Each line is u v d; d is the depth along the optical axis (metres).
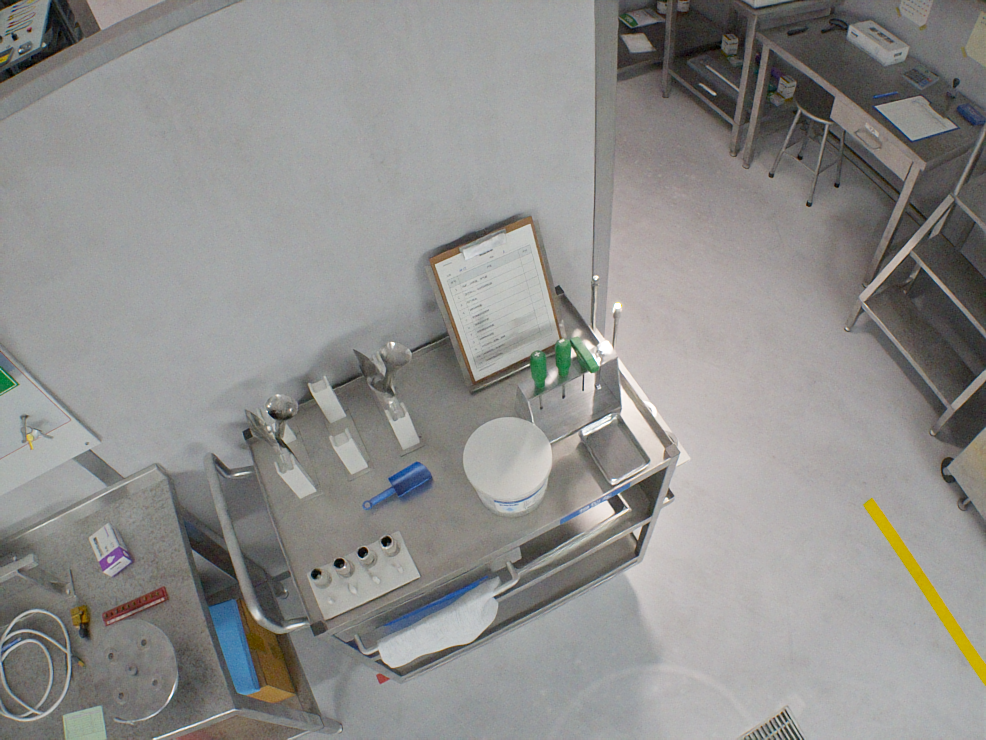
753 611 1.957
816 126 2.900
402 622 1.544
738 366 2.449
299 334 1.343
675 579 2.048
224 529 1.250
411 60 0.994
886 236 2.336
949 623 1.815
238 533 1.807
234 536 1.245
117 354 1.142
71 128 0.795
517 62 1.085
